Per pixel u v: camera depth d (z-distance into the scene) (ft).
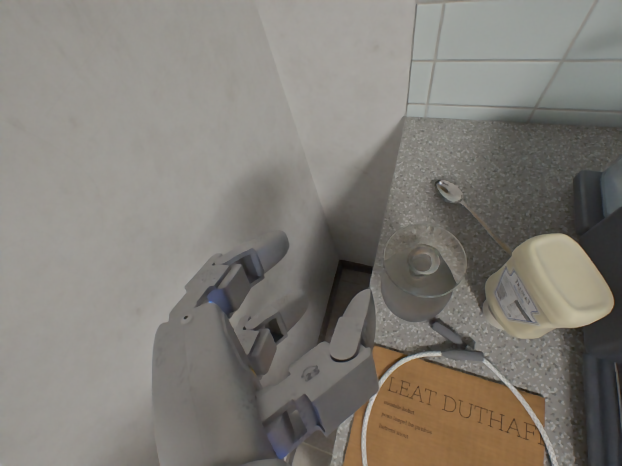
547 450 0.963
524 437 0.978
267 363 0.683
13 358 0.731
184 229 1.213
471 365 1.106
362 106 1.759
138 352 1.097
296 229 2.429
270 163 1.814
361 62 1.516
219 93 1.273
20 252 0.708
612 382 0.964
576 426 0.974
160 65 0.979
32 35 0.661
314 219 2.840
